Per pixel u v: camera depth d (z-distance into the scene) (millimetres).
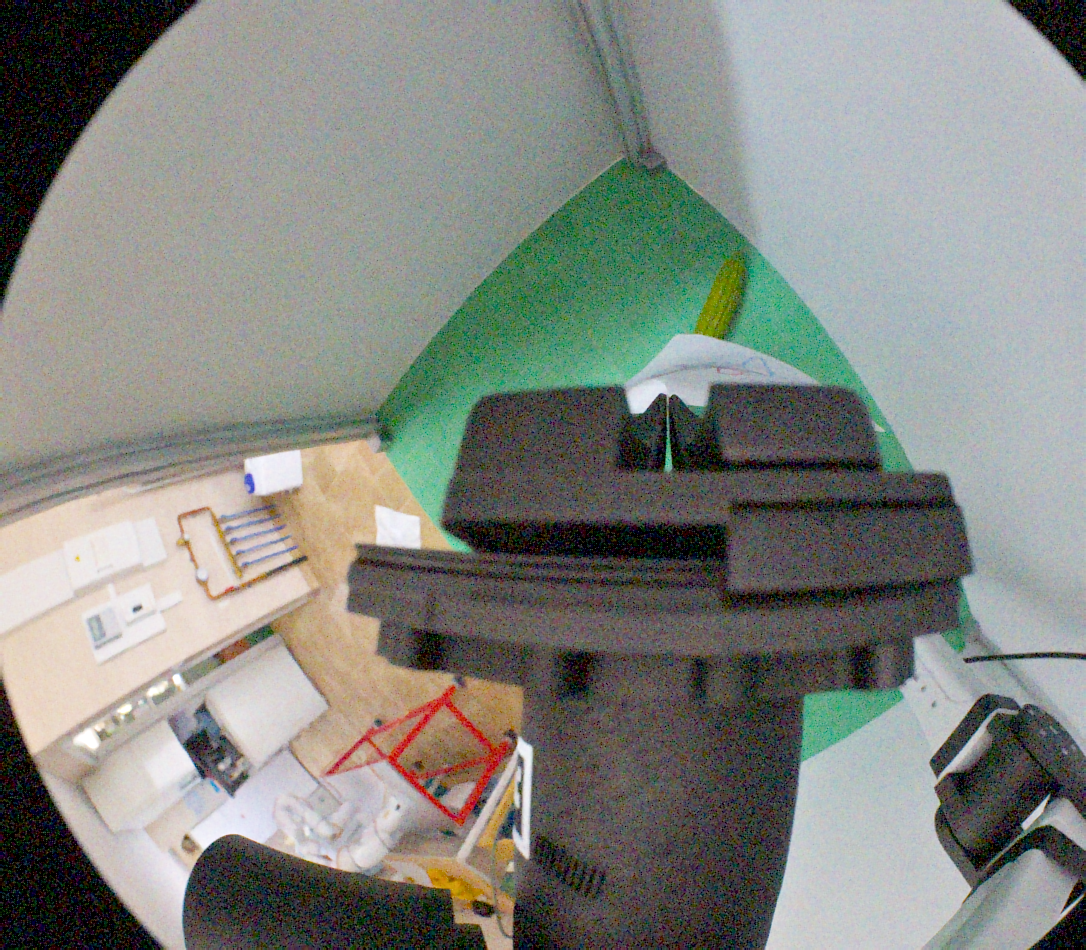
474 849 1650
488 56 167
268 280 217
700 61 169
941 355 222
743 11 94
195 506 1387
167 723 982
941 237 140
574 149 343
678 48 167
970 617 406
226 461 295
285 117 108
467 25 126
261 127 99
